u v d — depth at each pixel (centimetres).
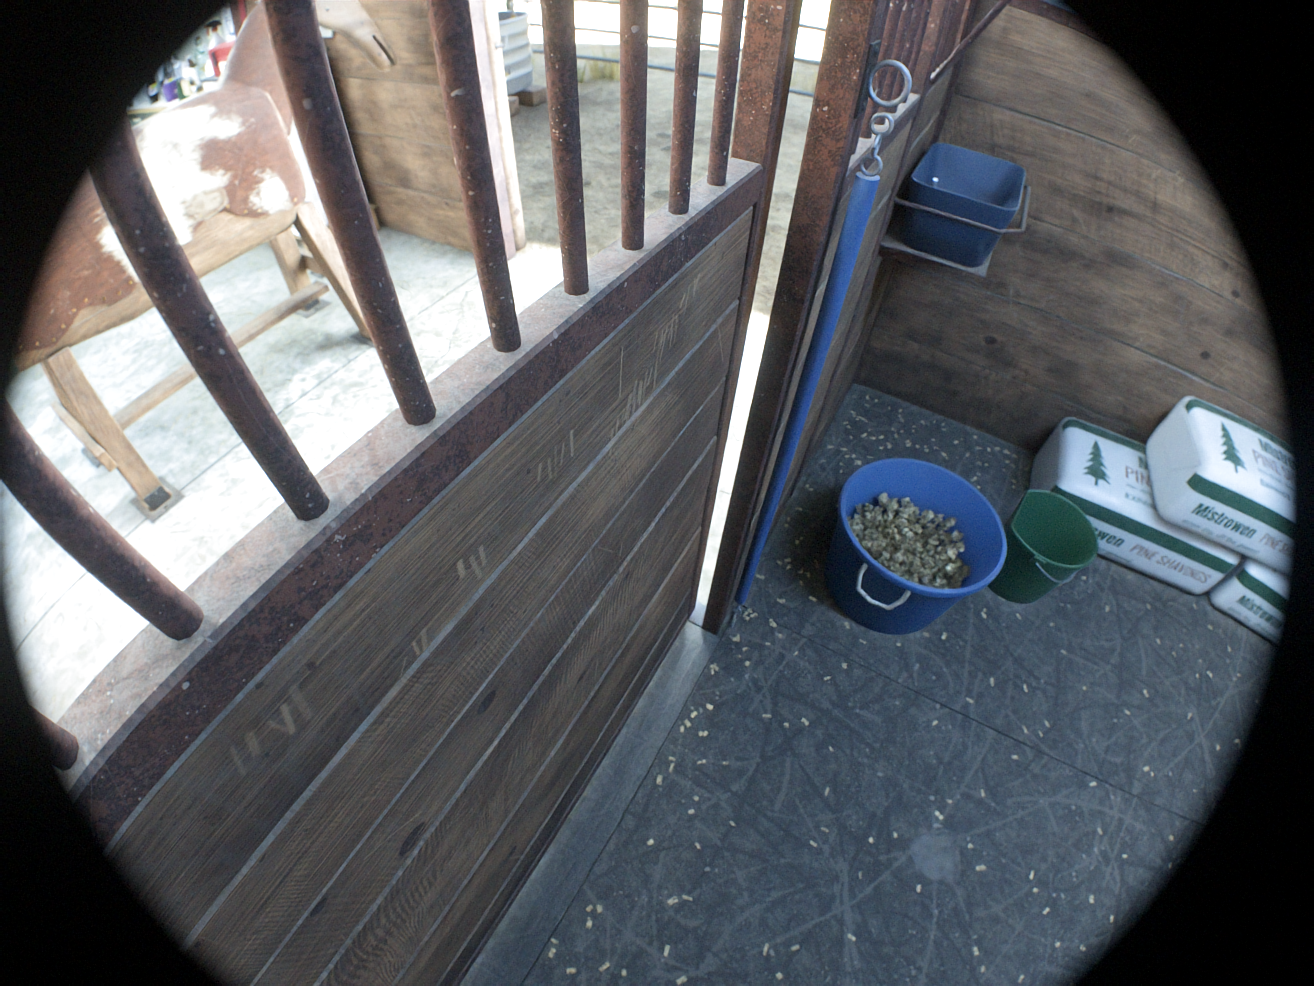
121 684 24.9
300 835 40.3
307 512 31.3
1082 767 138.1
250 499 192.4
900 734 145.3
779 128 65.9
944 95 143.9
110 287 154.1
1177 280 147.2
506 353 41.7
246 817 34.1
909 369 219.5
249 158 177.2
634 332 56.4
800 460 175.2
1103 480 168.4
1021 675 155.4
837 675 155.8
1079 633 163.7
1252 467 136.9
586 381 51.8
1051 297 173.2
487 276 37.0
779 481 107.5
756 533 122.3
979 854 125.9
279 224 200.4
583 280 46.0
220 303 274.1
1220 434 145.0
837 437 215.4
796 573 176.6
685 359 73.1
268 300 274.6
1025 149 148.9
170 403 224.7
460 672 53.6
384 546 37.2
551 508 57.0
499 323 39.8
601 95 502.9
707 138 427.6
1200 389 162.7
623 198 48.5
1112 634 163.3
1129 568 179.0
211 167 167.4
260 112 175.5
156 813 27.0
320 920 47.8
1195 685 151.1
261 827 35.8
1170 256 144.2
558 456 53.1
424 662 47.1
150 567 24.1
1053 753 140.9
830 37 54.4
